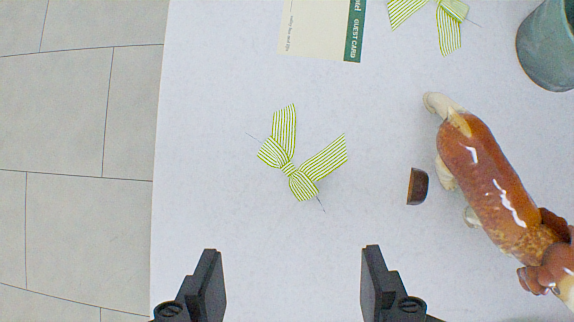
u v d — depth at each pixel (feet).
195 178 1.236
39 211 4.022
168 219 1.242
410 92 1.160
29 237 4.031
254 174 1.212
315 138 1.192
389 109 1.166
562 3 0.808
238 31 1.239
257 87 1.222
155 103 3.879
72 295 3.927
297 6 1.215
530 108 1.106
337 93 1.189
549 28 0.880
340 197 1.175
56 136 4.027
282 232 1.193
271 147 1.173
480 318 1.099
